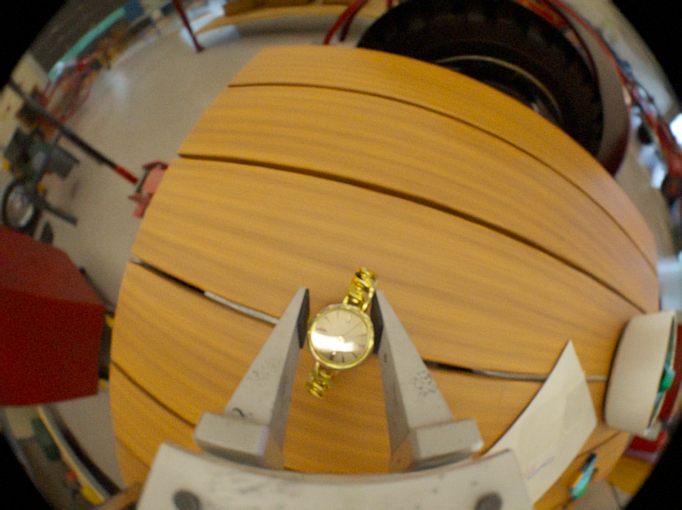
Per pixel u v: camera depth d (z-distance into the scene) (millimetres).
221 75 1008
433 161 189
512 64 214
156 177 633
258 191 187
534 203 179
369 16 838
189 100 968
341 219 179
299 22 1176
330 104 208
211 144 203
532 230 173
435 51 261
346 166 189
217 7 1746
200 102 950
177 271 174
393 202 181
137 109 1035
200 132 209
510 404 139
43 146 359
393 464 57
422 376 73
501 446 127
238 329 163
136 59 1511
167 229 183
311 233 177
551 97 219
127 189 845
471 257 169
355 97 210
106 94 1319
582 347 142
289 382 86
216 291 169
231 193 188
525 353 149
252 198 186
